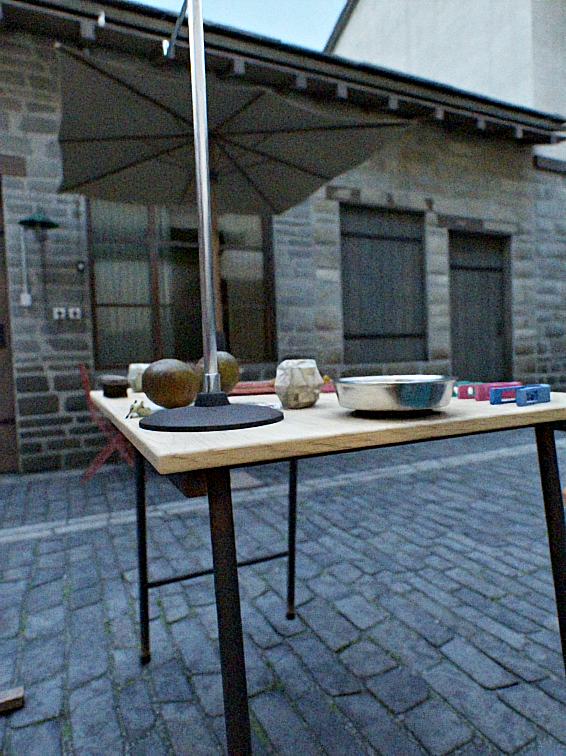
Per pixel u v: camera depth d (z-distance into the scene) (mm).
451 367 5496
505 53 6083
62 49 1886
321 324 4600
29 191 3538
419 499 2635
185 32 3566
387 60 8168
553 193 5966
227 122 2731
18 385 3534
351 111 4692
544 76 5856
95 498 2885
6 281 3601
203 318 559
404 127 2681
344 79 4287
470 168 5368
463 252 5535
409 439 489
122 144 2896
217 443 417
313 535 2166
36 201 3558
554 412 582
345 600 1583
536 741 995
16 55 3483
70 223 3657
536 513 2351
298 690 1168
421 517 2348
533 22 5753
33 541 2222
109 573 1852
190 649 1347
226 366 760
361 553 1963
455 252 5483
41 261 3579
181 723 1074
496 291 5774
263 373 4365
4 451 3621
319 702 1126
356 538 2132
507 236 5726
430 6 7207
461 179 5320
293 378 653
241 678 472
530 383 5860
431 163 5128
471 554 1905
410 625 1426
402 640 1355
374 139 2799
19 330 3530
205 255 555
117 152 2979
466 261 5559
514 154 5657
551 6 5880
